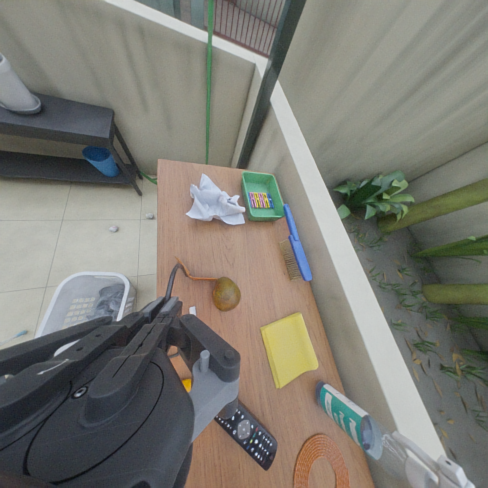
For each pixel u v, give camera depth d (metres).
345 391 0.383
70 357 0.053
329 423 0.335
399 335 1.377
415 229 2.092
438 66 0.834
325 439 0.318
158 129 0.913
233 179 0.517
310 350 0.365
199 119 0.896
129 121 0.848
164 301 0.131
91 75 0.656
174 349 0.297
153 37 0.586
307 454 0.299
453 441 1.156
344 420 0.275
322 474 0.298
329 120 1.036
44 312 0.765
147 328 0.074
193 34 0.608
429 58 0.792
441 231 1.872
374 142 1.298
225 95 0.803
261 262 0.431
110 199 1.071
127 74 0.670
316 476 0.294
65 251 0.883
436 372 1.354
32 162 0.877
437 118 1.165
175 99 0.785
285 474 0.281
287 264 0.457
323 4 0.576
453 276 1.812
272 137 0.617
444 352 1.479
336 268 0.382
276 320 0.383
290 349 0.362
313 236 0.445
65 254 0.877
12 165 0.840
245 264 0.413
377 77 0.837
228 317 0.350
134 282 0.934
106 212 1.031
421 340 1.441
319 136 1.148
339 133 1.152
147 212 1.120
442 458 0.176
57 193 0.980
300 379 0.350
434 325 1.579
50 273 0.827
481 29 0.717
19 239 0.838
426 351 1.306
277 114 0.583
